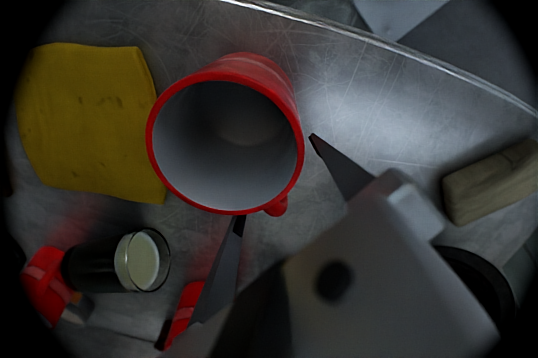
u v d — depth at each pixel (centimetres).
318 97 19.7
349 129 21.2
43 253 29.1
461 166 23.1
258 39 17.4
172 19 16.6
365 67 18.4
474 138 21.4
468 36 91.5
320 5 88.4
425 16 87.7
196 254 30.3
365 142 21.9
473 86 18.8
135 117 19.4
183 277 33.1
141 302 37.4
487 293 22.1
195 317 8.9
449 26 90.1
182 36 17.2
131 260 25.1
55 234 29.2
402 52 17.8
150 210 26.4
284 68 18.5
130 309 38.9
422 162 22.9
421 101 19.7
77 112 19.0
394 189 5.2
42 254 29.0
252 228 27.7
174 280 33.5
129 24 16.6
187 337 5.7
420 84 19.0
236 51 17.9
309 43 17.5
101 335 43.7
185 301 30.9
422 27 91.1
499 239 29.1
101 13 16.1
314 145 13.0
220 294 9.9
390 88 19.2
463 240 29.0
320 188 24.6
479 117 20.3
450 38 92.6
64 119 19.3
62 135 20.2
